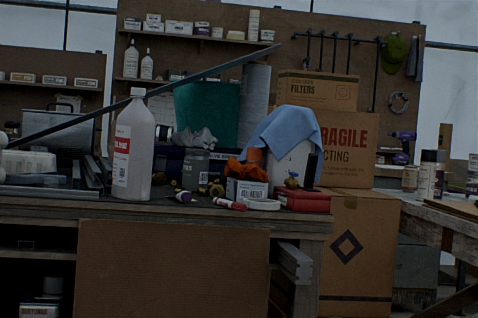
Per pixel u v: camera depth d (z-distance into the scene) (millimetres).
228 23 5181
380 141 5426
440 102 5896
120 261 2039
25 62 4971
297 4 5652
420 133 5885
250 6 5199
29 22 5326
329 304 2921
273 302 3079
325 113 3182
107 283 2030
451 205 2805
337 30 5316
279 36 5248
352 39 5238
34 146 2878
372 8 5754
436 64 5871
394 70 5387
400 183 4825
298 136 2346
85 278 2020
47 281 2301
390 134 5265
